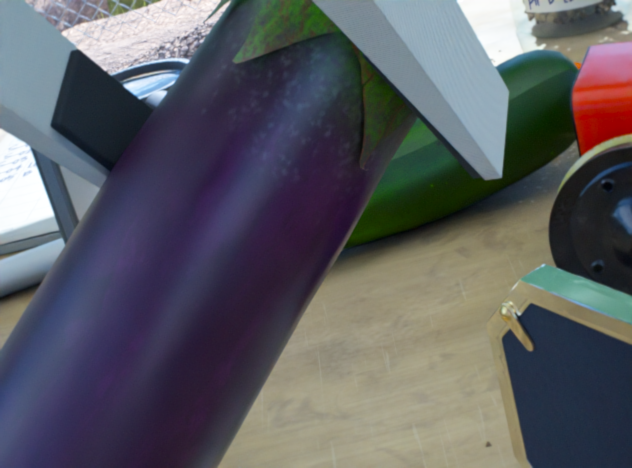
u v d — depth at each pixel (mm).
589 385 254
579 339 250
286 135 167
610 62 418
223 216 168
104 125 189
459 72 162
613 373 245
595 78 408
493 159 171
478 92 168
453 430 392
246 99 167
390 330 458
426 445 389
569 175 405
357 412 416
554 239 409
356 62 166
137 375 171
